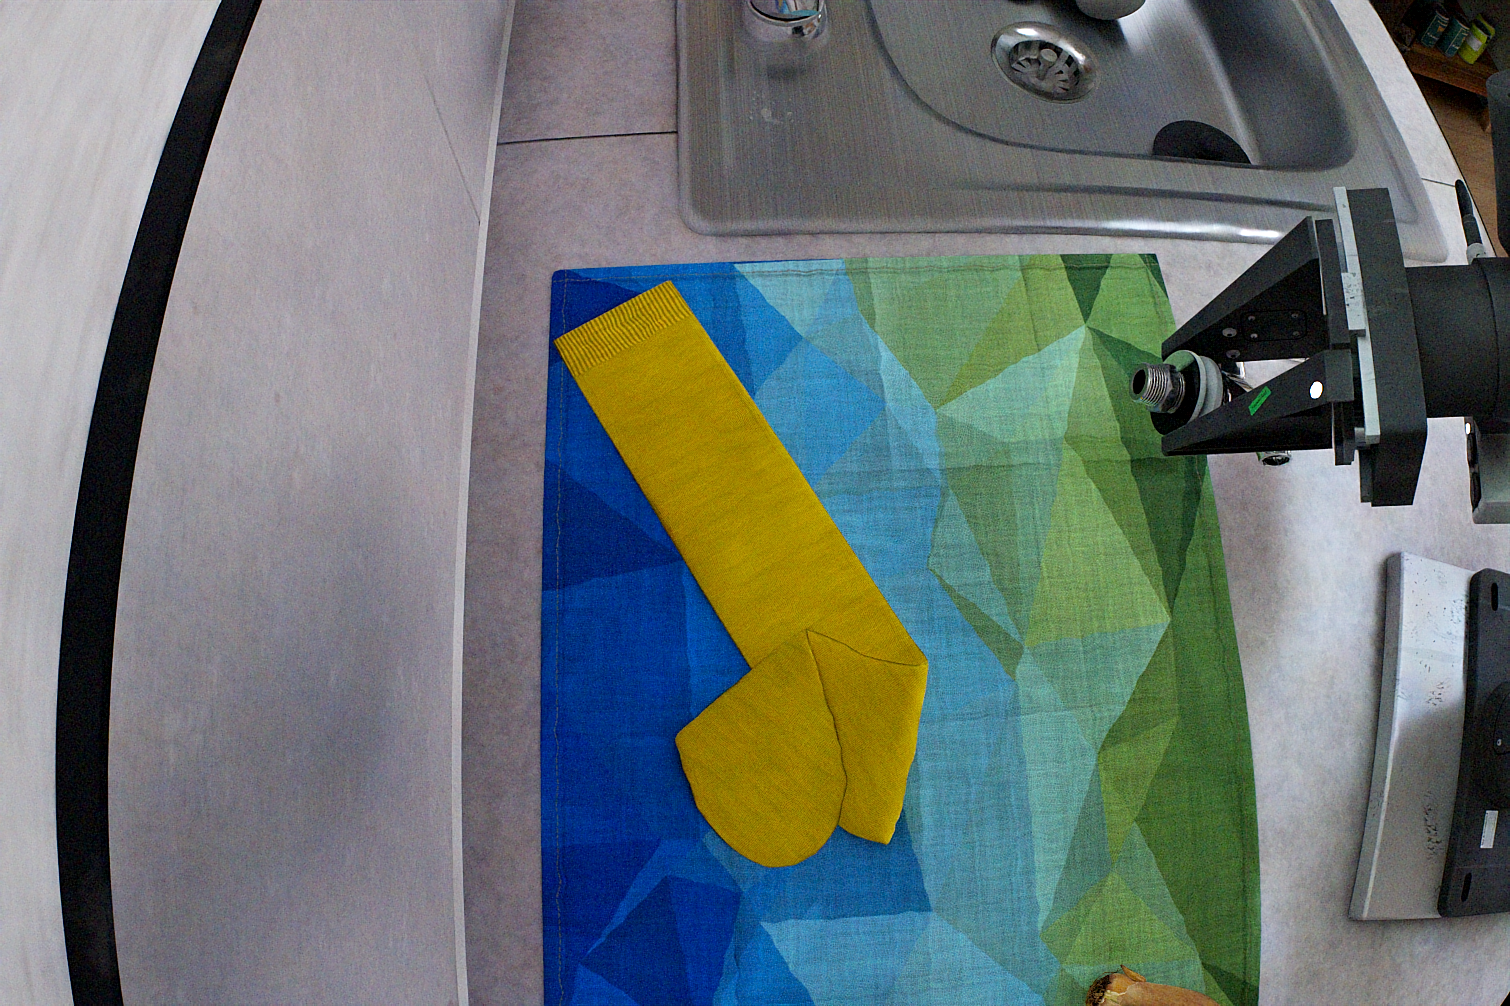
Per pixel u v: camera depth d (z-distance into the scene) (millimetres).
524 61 518
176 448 185
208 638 195
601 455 435
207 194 196
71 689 148
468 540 422
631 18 530
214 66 199
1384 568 420
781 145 494
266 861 210
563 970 360
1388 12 1165
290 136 241
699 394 443
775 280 467
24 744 134
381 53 314
